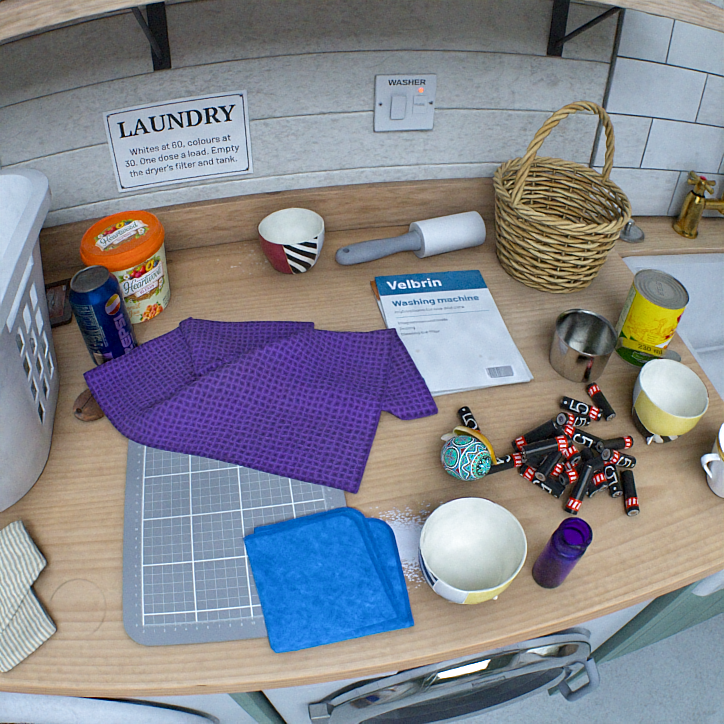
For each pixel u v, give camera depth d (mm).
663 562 500
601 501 552
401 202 852
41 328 559
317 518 527
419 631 462
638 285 641
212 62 661
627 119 808
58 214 760
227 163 767
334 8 639
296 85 710
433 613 474
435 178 858
